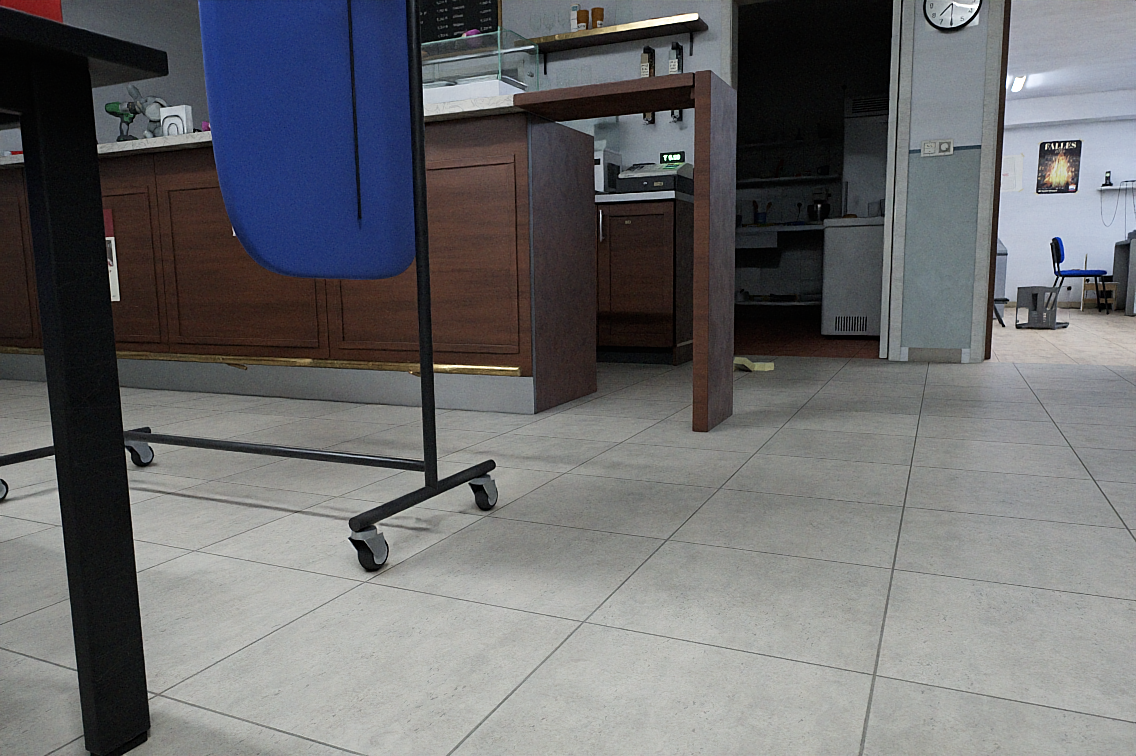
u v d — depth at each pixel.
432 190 2.996
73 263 0.800
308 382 3.378
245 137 1.340
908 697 0.970
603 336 4.521
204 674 1.054
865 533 1.570
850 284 5.656
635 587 1.320
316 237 1.488
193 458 2.317
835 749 0.867
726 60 4.611
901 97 4.259
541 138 2.902
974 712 0.935
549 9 5.033
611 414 2.921
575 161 3.174
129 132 5.514
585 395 3.368
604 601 1.266
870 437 2.455
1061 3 5.850
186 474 2.129
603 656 1.085
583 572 1.390
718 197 2.560
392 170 1.653
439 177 2.975
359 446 2.443
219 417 2.989
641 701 0.970
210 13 1.282
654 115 4.830
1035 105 9.149
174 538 1.607
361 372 3.253
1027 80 8.277
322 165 1.486
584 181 3.261
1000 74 4.199
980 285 4.219
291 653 1.109
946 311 4.313
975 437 2.431
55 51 0.736
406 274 3.094
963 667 1.040
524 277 2.882
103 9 5.307
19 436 2.686
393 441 2.508
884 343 4.511
